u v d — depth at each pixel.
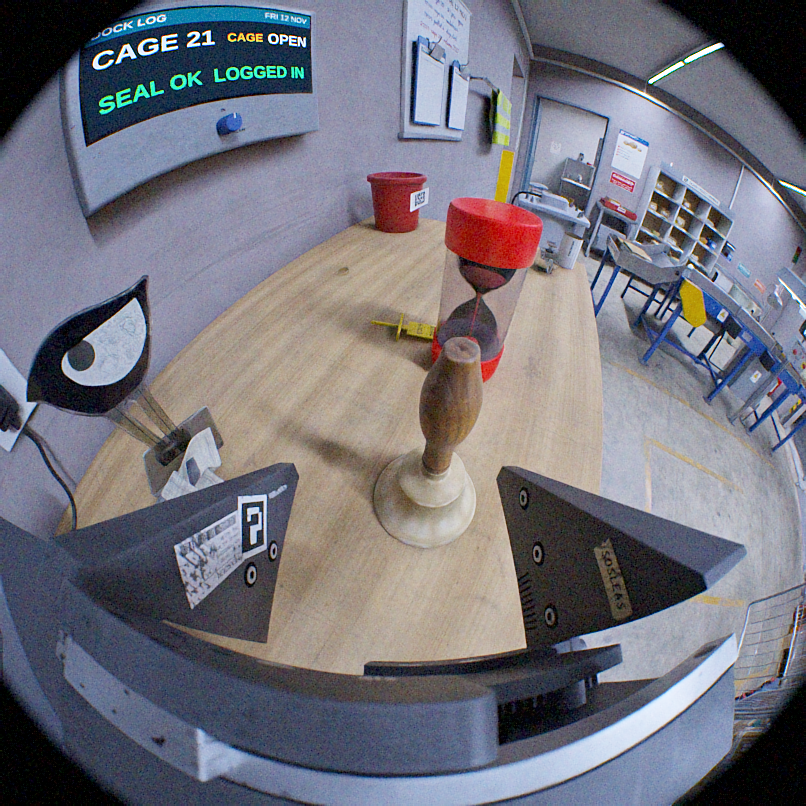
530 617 0.071
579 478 0.230
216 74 0.103
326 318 0.353
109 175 0.095
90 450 0.213
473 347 0.091
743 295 1.650
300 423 0.260
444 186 0.967
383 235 0.533
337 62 0.235
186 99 0.104
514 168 2.596
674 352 1.855
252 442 0.246
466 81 0.568
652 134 1.271
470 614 0.168
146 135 0.100
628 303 2.262
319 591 0.176
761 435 1.300
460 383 0.093
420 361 0.309
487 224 0.155
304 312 0.362
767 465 1.095
